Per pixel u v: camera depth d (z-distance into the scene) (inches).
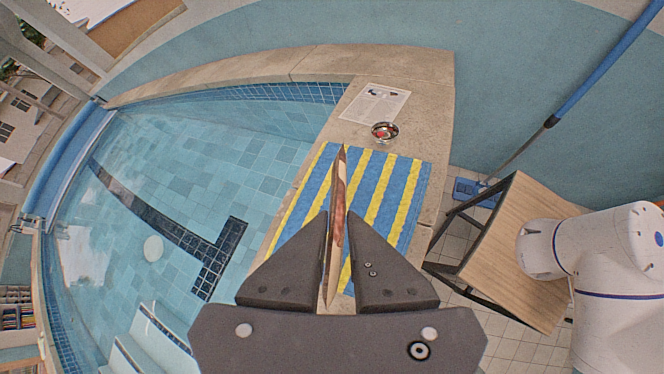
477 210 39.92
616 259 5.05
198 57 33.35
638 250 3.86
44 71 47.03
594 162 19.70
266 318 2.27
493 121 26.39
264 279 3.23
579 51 9.22
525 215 15.47
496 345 26.58
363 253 4.17
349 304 10.76
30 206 45.18
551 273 10.78
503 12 10.70
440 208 42.45
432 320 2.12
